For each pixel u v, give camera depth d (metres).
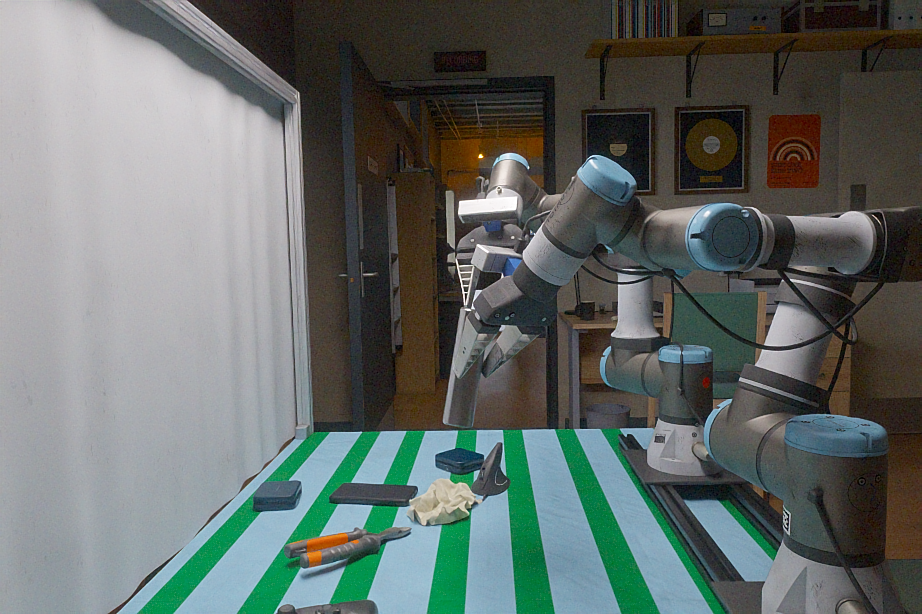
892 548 2.524
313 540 0.949
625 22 3.708
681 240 0.647
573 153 4.063
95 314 0.799
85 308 0.783
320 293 4.176
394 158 5.778
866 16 3.675
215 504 1.133
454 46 4.033
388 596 0.843
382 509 1.126
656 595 0.830
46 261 0.707
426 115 8.110
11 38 0.667
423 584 0.871
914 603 2.130
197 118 1.091
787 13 3.849
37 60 0.699
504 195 1.076
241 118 1.281
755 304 2.961
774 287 3.658
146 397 0.915
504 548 0.970
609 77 4.021
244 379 1.286
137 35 0.907
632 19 3.705
